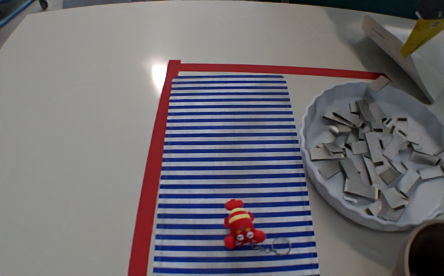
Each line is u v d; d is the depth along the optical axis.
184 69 0.636
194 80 0.611
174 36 0.709
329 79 0.623
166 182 0.475
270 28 0.731
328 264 0.399
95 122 0.551
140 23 0.749
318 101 0.543
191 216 0.441
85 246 0.411
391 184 0.464
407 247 0.306
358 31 0.740
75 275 0.383
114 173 0.487
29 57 0.683
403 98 0.554
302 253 0.406
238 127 0.540
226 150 0.511
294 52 0.674
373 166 0.483
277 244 0.415
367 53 0.681
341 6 0.968
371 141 0.499
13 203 0.445
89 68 0.645
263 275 0.389
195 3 0.806
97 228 0.429
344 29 0.741
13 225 0.422
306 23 0.750
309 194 0.466
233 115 0.556
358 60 0.665
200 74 0.627
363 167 0.485
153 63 0.650
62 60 0.667
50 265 0.389
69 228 0.426
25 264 0.385
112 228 0.430
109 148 0.516
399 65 0.608
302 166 0.492
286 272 0.391
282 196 0.461
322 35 0.720
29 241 0.408
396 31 0.754
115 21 0.760
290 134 0.531
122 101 0.583
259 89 0.596
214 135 0.529
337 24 0.755
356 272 0.389
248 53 0.669
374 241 0.415
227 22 0.745
